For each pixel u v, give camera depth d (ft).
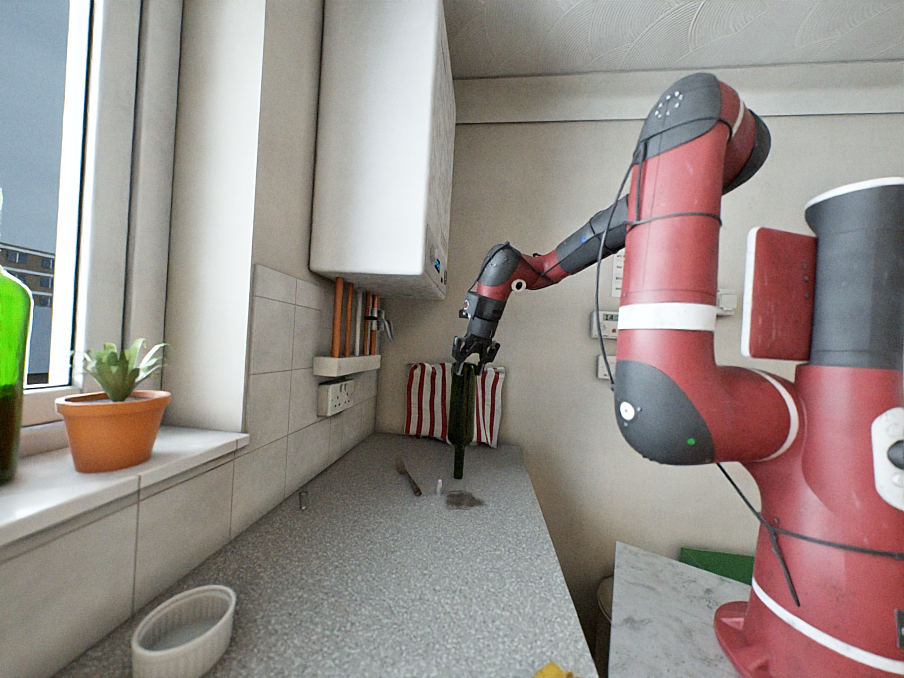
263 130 1.874
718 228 1.183
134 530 1.272
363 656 1.174
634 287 1.287
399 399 4.081
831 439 1.157
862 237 1.125
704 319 1.166
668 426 1.183
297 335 2.296
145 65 1.715
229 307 1.849
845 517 1.116
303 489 2.429
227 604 1.246
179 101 1.895
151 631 1.132
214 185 1.864
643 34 3.052
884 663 1.016
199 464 1.508
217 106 1.864
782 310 1.203
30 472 1.202
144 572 1.320
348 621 1.316
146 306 1.783
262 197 1.899
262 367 1.952
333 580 1.534
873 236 1.110
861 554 1.075
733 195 3.621
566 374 3.833
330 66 2.389
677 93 1.247
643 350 1.238
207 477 1.601
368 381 3.773
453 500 2.390
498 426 3.700
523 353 3.896
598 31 3.049
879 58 3.148
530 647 1.249
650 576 1.747
